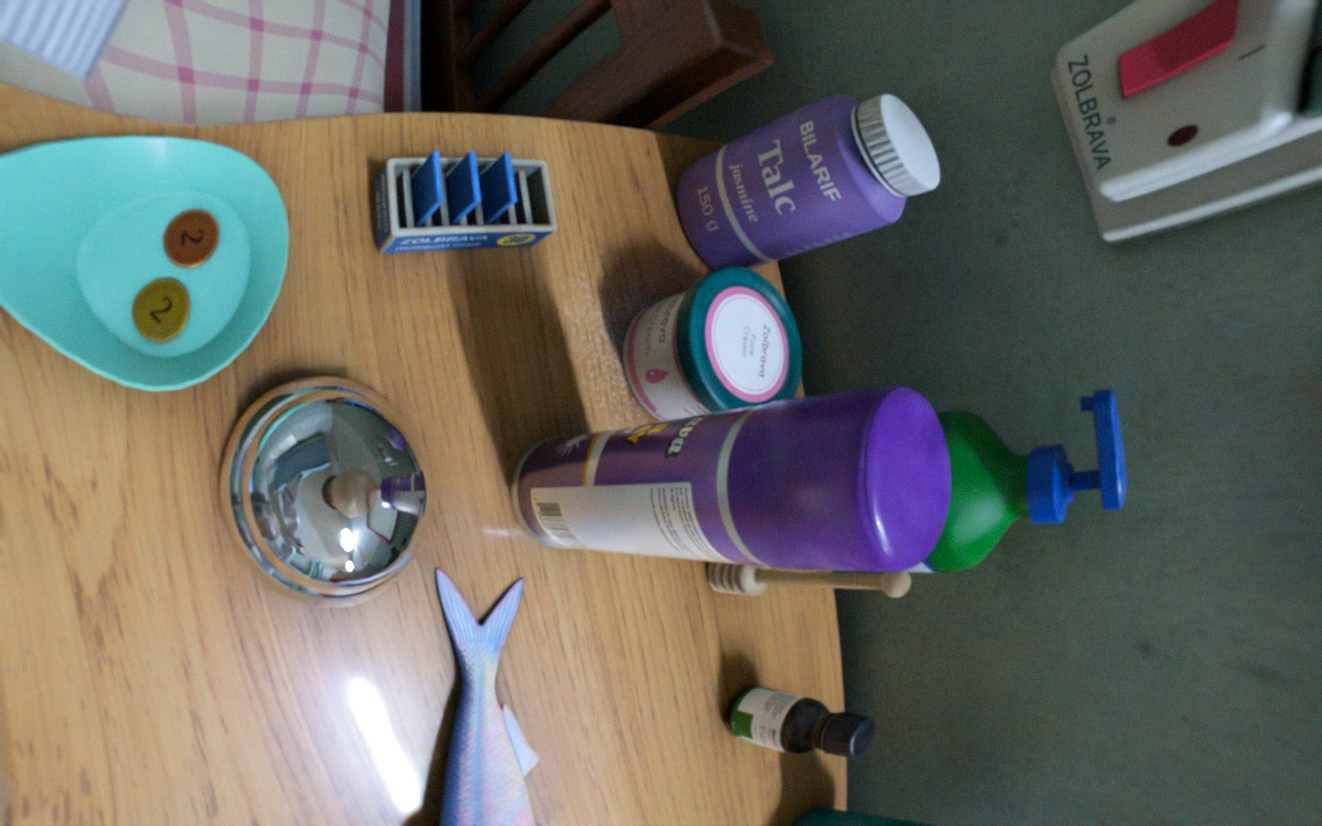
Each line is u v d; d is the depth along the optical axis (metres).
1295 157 0.165
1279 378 0.191
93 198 0.159
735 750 0.325
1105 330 0.241
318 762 0.196
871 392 0.148
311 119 0.217
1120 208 0.197
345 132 0.227
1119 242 0.219
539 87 0.583
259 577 0.192
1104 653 0.253
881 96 0.236
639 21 0.356
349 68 0.416
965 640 0.333
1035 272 0.270
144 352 0.170
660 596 0.304
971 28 0.253
